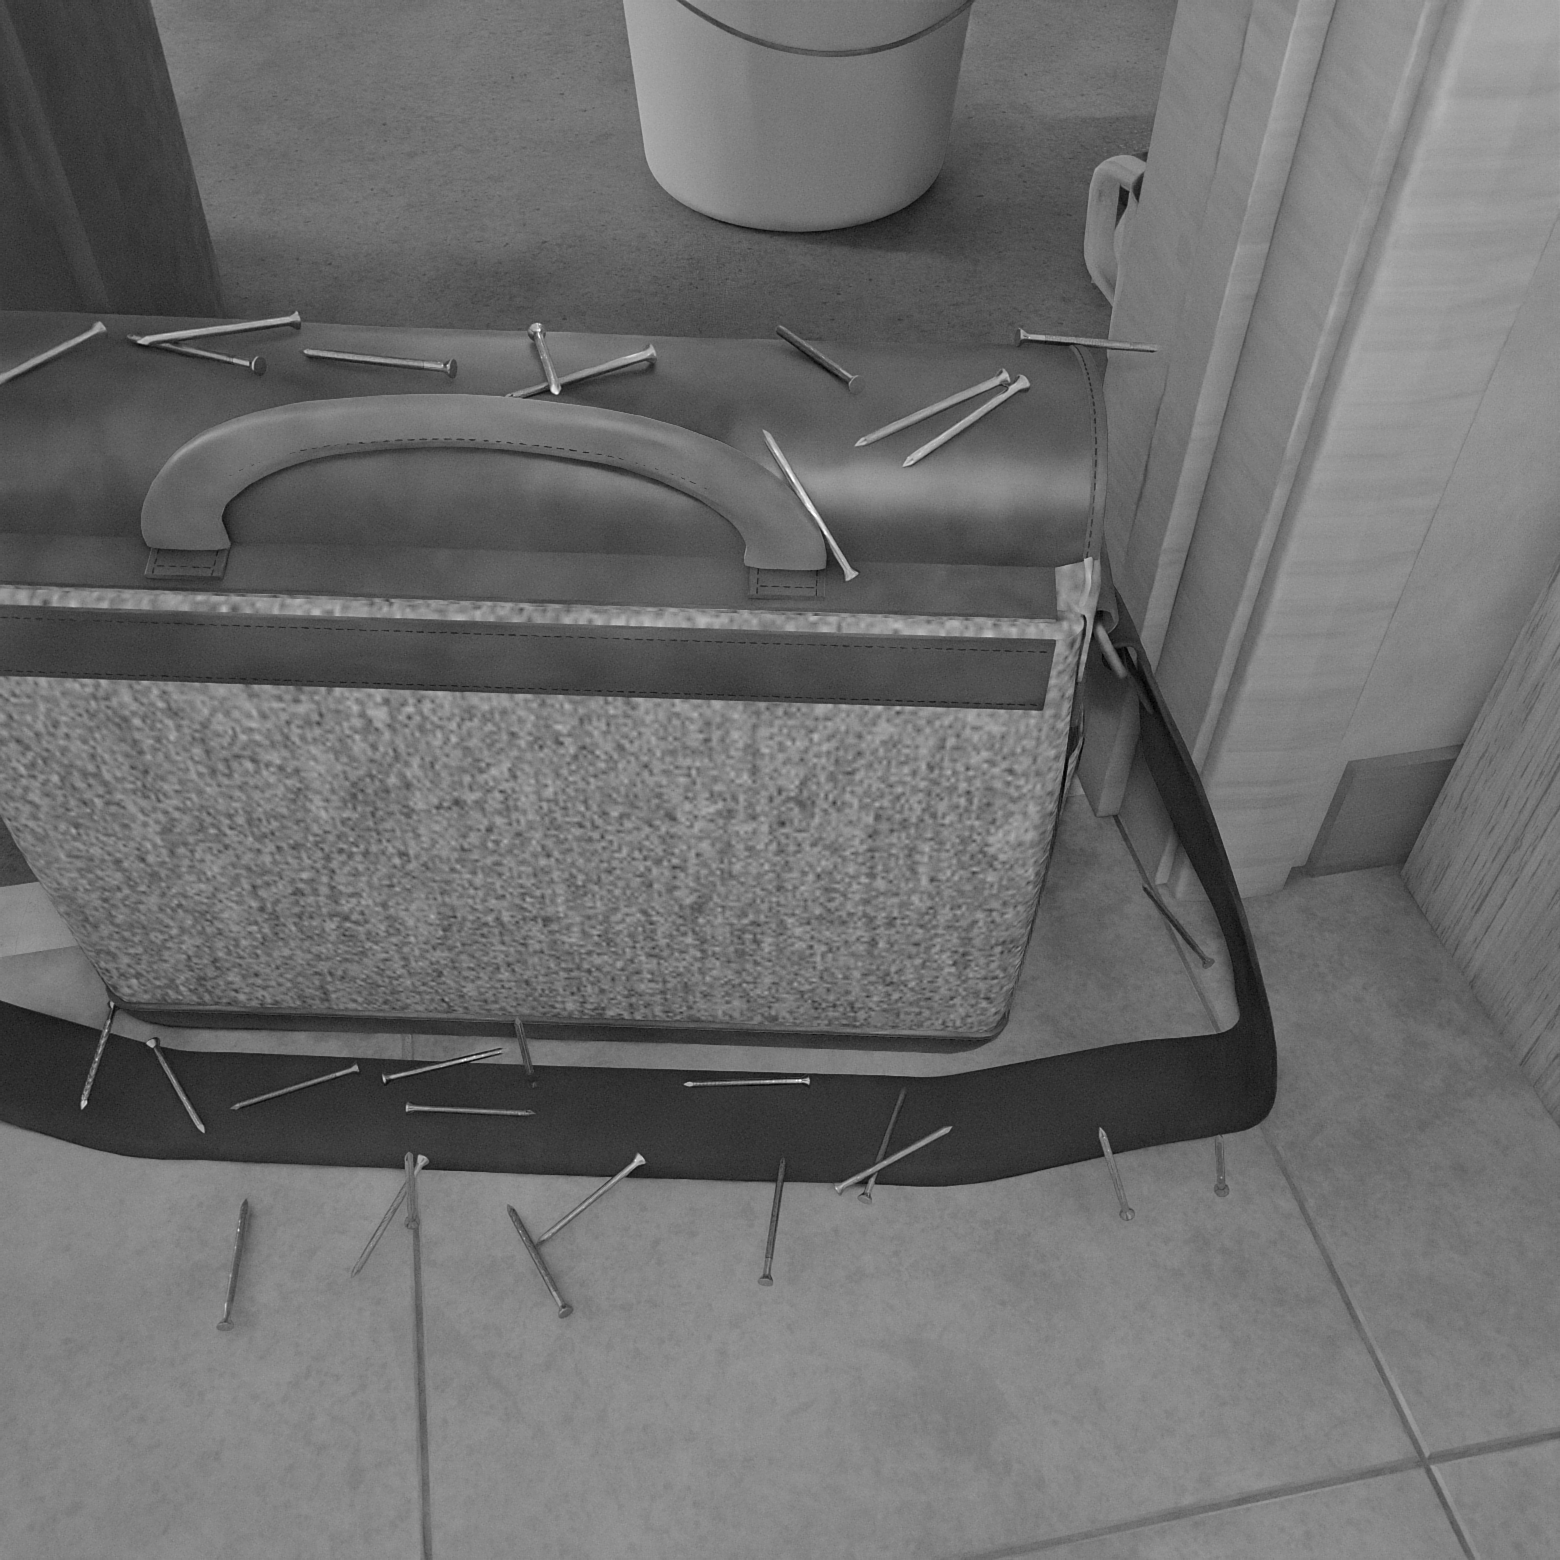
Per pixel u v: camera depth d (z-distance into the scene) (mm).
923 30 995
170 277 848
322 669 470
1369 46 439
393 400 418
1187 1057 622
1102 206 975
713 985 587
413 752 495
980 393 451
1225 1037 624
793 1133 599
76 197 739
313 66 1274
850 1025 608
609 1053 626
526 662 465
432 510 455
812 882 534
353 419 418
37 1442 521
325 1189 584
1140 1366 541
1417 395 491
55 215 745
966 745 484
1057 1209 581
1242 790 629
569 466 450
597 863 531
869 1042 613
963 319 1017
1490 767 615
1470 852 636
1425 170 436
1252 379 532
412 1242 571
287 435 423
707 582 458
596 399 455
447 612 457
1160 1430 526
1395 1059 628
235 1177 588
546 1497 510
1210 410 553
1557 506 560
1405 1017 642
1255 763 617
